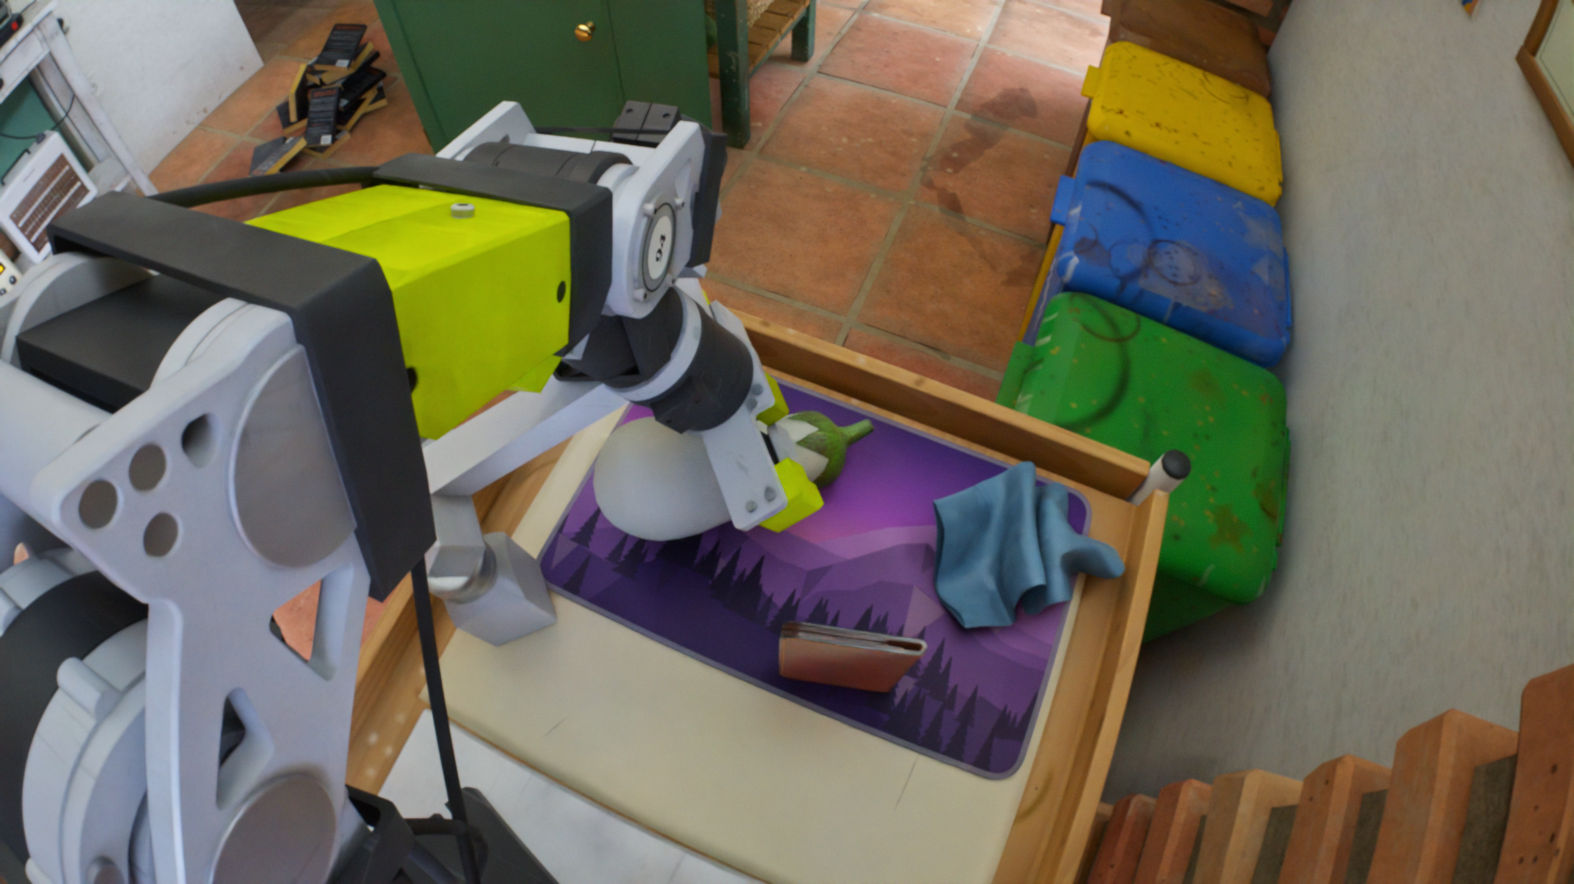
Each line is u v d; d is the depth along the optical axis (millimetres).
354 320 100
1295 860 222
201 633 82
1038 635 436
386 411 113
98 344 90
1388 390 606
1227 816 287
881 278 1622
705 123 1698
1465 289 497
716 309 407
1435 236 564
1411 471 529
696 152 252
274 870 98
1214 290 816
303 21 2360
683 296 326
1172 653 933
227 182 148
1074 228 874
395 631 416
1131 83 1032
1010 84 2014
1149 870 333
